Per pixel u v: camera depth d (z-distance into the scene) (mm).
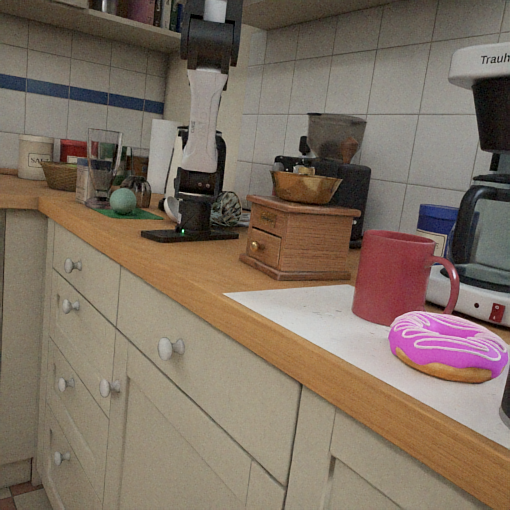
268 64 1510
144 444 832
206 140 881
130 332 860
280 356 495
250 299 592
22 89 1788
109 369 945
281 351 494
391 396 385
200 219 936
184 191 957
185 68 1954
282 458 525
